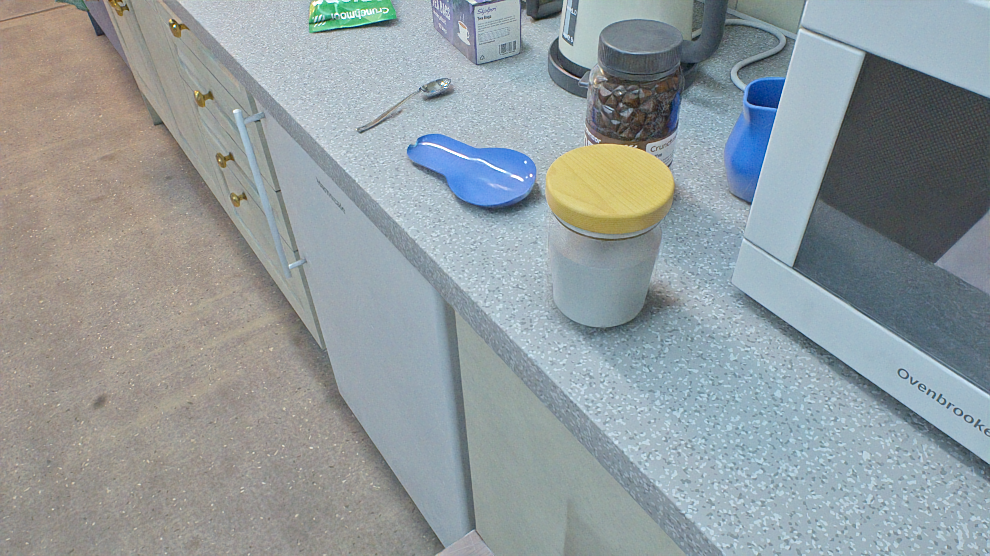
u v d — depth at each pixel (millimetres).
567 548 761
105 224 2179
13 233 2162
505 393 722
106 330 1842
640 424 485
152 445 1573
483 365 742
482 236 640
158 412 1639
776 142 468
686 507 438
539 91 835
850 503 436
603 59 567
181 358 1760
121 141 2540
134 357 1769
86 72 2962
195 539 1404
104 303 1918
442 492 1145
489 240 636
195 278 1980
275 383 1691
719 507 437
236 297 1917
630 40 561
